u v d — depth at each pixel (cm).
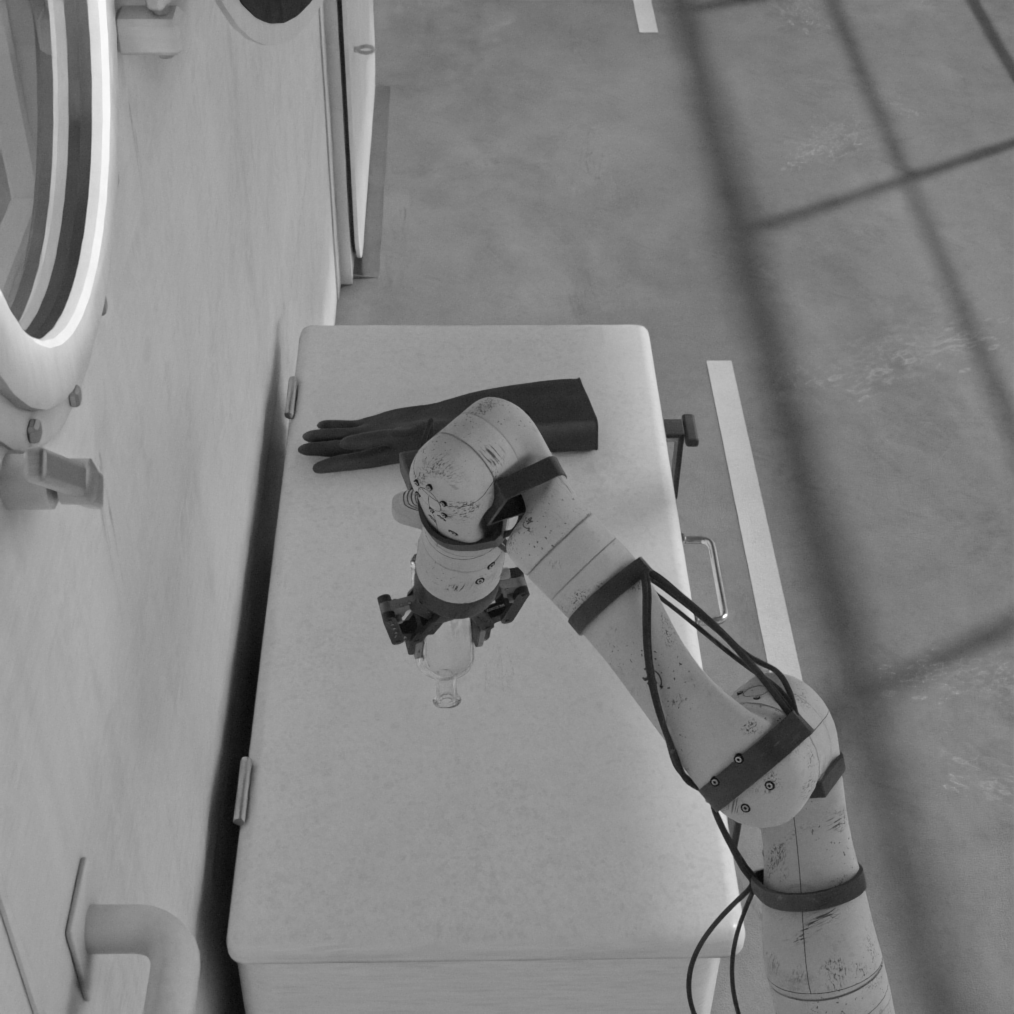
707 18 446.4
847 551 282.5
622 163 384.6
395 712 172.2
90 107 109.9
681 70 422.1
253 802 163.0
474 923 152.4
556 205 369.5
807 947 124.5
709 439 305.6
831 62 427.0
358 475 201.7
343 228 334.3
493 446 122.6
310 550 191.2
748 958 220.2
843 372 322.5
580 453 205.7
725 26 442.7
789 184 378.4
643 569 121.7
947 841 235.6
